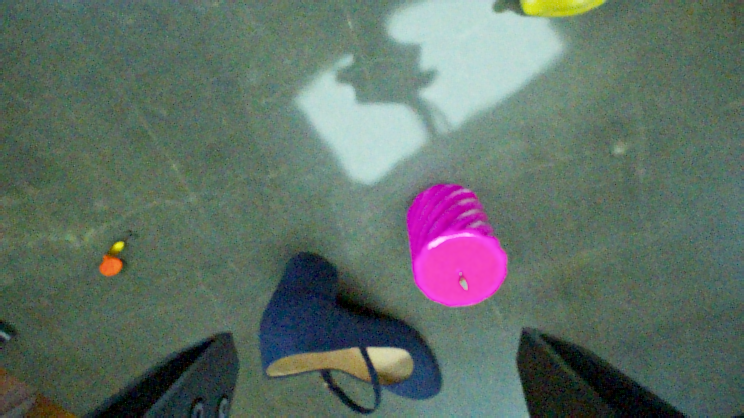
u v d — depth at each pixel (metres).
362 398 0.501
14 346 0.481
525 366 0.112
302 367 0.359
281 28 0.318
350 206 0.384
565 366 0.091
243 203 0.387
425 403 0.501
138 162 0.372
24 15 0.321
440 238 0.295
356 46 0.321
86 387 0.509
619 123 0.341
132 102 0.348
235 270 0.422
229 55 0.328
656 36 0.311
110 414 0.090
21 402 1.720
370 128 0.350
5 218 0.404
